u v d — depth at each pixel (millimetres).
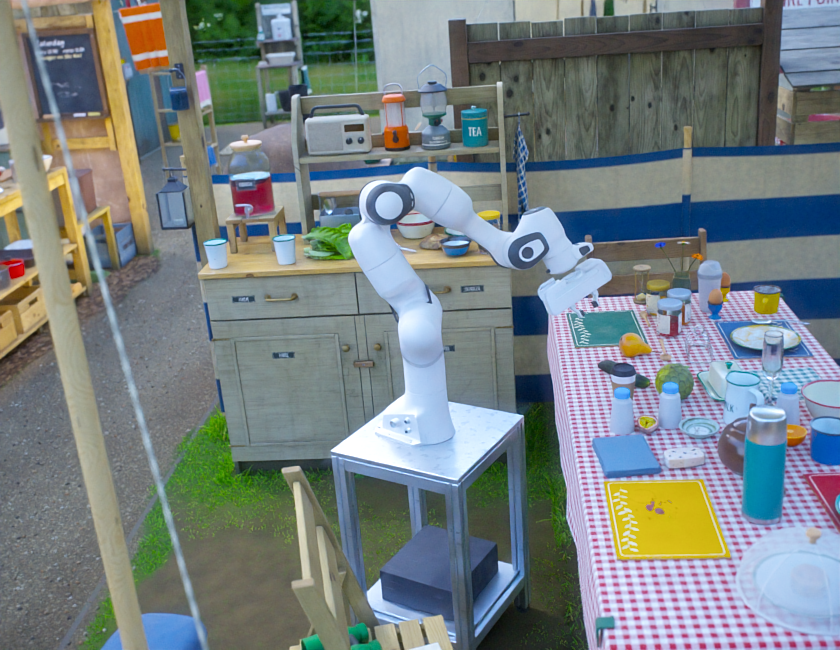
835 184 3813
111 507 1456
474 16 8391
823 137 3833
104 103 6648
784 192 3830
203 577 3196
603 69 3811
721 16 3716
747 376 2389
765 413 1910
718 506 2045
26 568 3316
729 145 3890
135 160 6811
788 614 1663
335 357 3602
